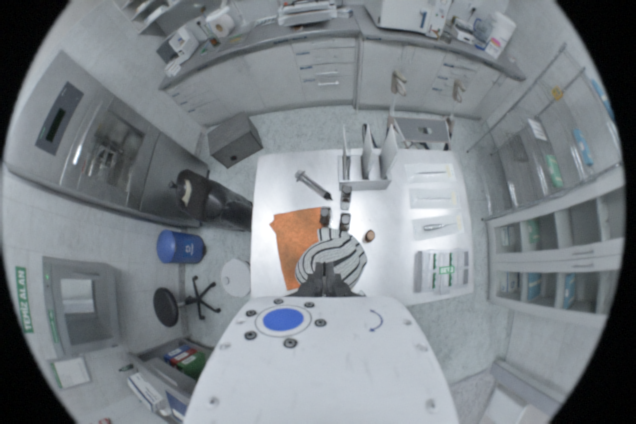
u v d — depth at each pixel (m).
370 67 1.136
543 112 0.545
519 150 0.889
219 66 1.130
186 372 0.901
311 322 0.075
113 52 0.510
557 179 0.458
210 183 0.951
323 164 0.661
